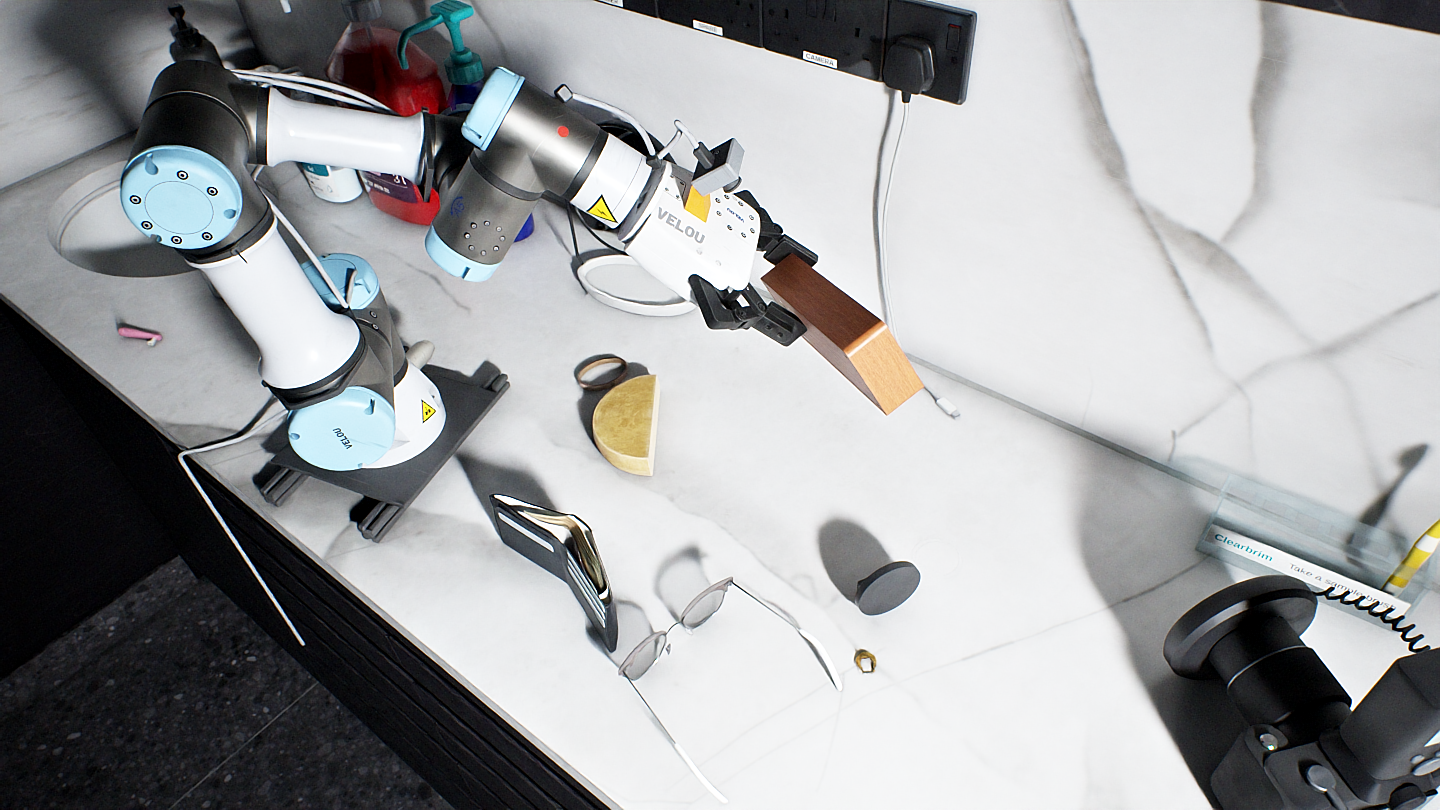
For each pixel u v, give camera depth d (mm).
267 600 1616
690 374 1146
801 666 862
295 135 779
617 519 994
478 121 710
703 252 758
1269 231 790
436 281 1308
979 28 848
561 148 724
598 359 1161
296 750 1858
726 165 718
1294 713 715
